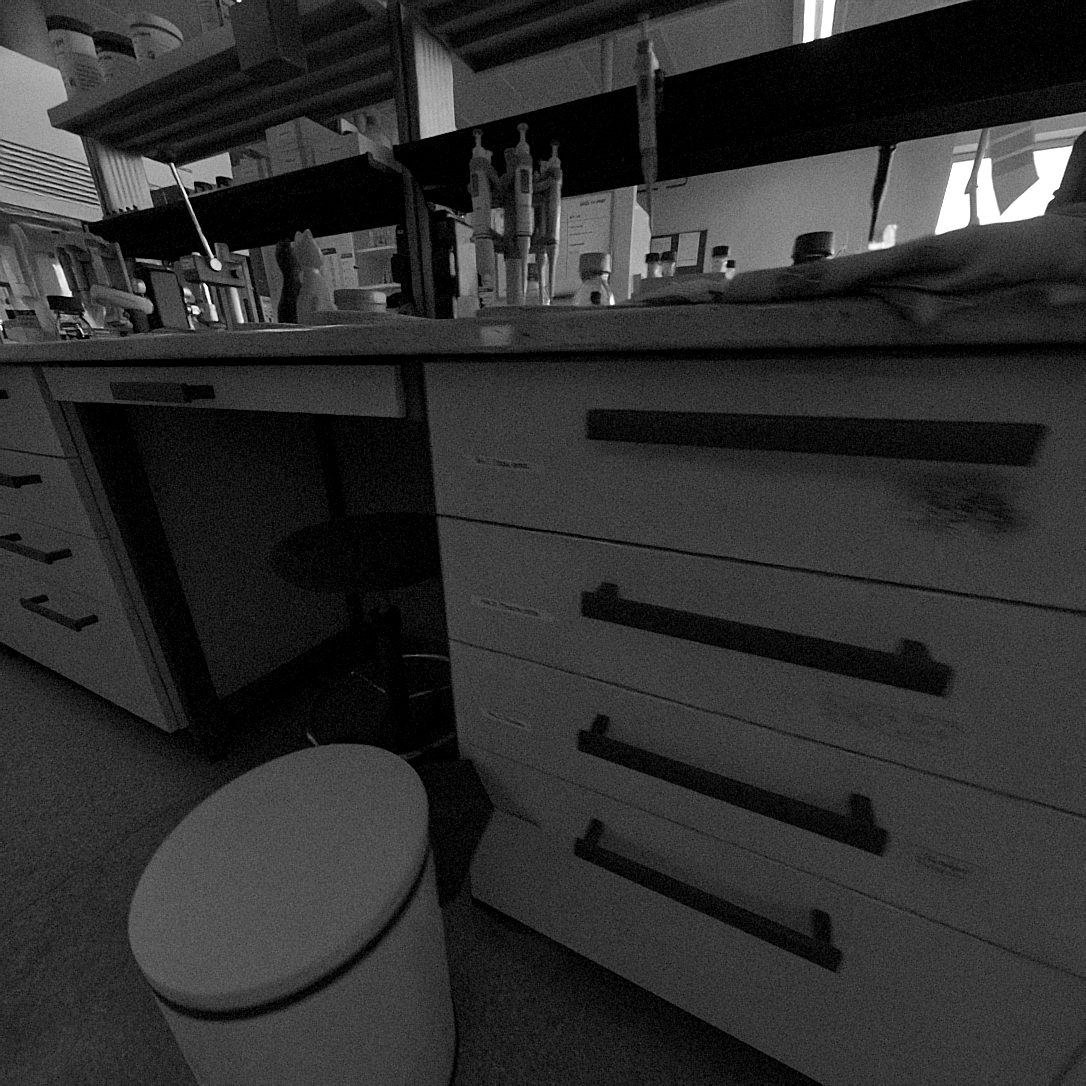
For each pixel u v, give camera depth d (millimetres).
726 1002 548
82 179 2744
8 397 827
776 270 262
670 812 488
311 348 435
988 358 270
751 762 426
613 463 388
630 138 821
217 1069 389
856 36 618
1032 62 611
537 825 589
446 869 526
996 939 383
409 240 1089
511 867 644
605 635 449
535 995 694
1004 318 234
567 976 716
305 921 388
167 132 1432
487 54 1080
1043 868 349
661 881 471
